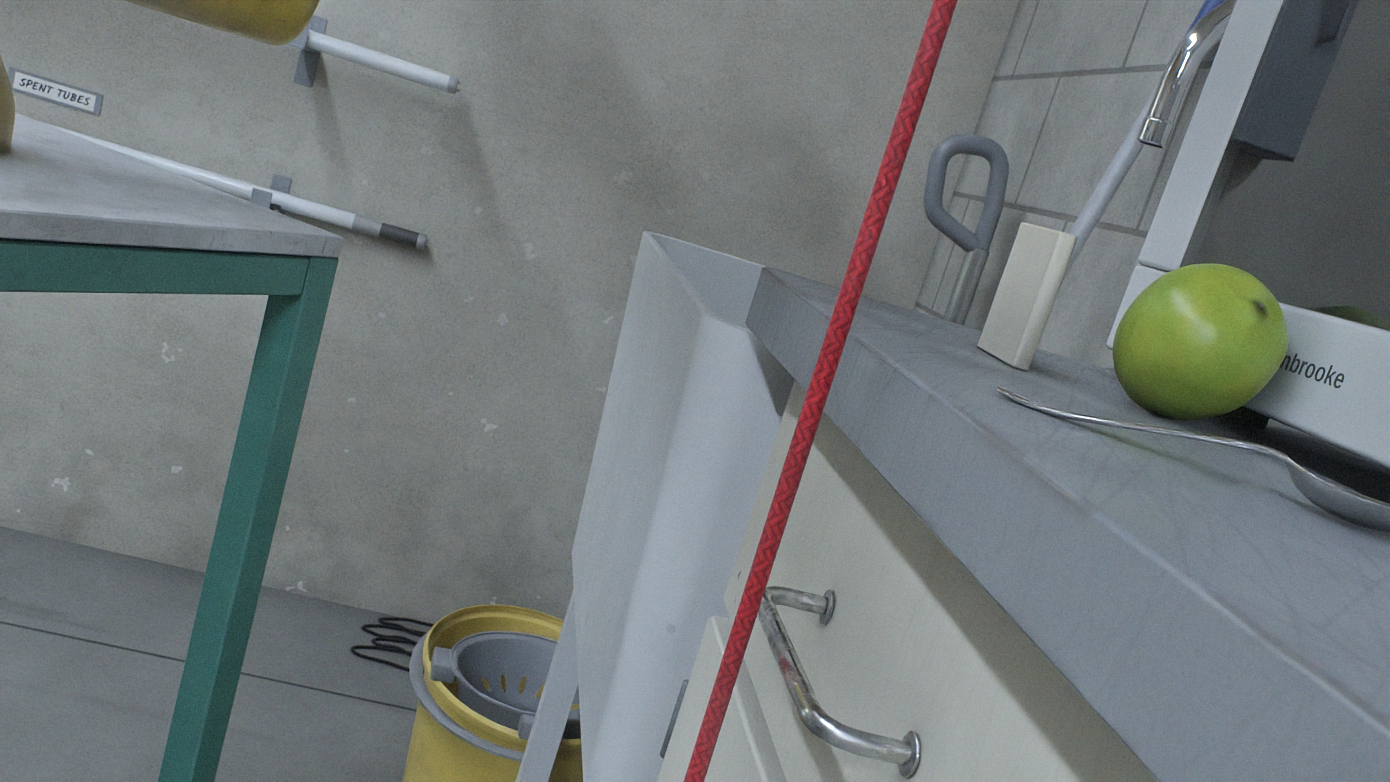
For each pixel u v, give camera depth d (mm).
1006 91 2049
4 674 1688
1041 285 536
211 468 2126
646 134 2079
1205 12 1412
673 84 2064
